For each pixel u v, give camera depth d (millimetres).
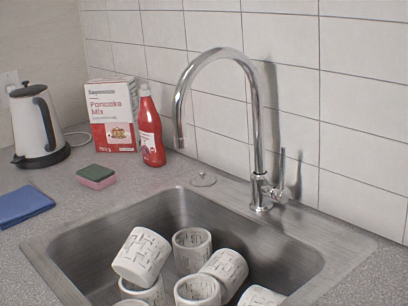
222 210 987
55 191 1106
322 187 892
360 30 713
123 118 1262
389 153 745
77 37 1536
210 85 1066
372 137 763
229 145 1083
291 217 907
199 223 1072
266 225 890
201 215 1057
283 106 906
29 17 1401
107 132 1290
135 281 871
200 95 1109
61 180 1164
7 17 1351
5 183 1173
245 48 936
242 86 981
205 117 1122
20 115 1208
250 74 829
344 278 717
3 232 933
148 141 1169
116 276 1023
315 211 924
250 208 949
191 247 973
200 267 993
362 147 786
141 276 824
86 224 948
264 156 908
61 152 1295
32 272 794
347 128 800
